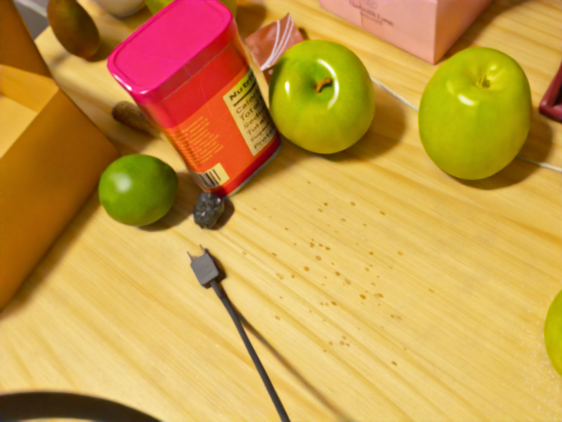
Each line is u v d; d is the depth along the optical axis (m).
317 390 0.386
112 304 0.444
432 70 0.481
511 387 0.364
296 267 0.428
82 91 0.549
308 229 0.439
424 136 0.391
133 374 0.416
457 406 0.365
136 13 0.582
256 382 0.396
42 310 0.454
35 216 0.447
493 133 0.354
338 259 0.424
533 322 0.378
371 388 0.380
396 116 0.468
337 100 0.386
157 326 0.429
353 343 0.395
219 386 0.400
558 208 0.408
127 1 0.553
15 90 0.510
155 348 0.421
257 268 0.433
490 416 0.359
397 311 0.399
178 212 0.468
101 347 0.430
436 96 0.365
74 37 0.523
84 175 0.475
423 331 0.389
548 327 0.327
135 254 0.459
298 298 0.417
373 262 0.418
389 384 0.379
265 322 0.414
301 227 0.441
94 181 0.488
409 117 0.465
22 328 0.450
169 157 0.494
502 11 0.493
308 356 0.397
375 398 0.377
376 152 0.457
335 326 0.403
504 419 0.357
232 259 0.441
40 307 0.455
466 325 0.386
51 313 0.451
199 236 0.455
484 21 0.492
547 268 0.392
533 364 0.367
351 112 0.392
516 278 0.393
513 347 0.374
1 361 0.441
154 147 0.502
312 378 0.390
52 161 0.438
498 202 0.419
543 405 0.356
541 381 0.362
